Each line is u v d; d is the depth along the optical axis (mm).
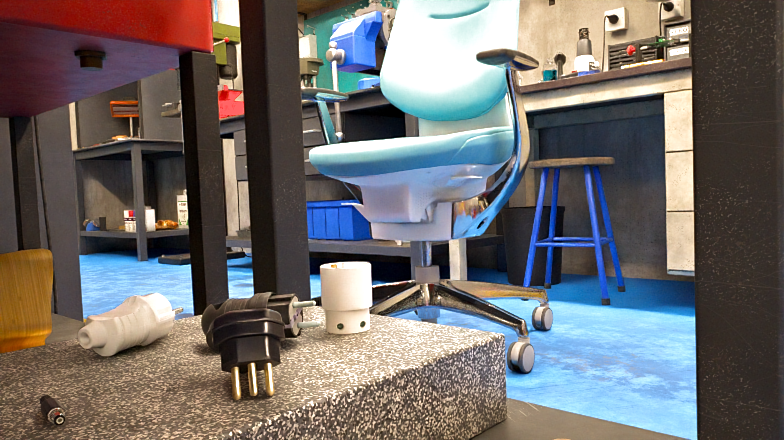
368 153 1368
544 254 2483
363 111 3199
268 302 474
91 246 5140
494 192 1486
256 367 364
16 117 1298
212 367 421
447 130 1859
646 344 1533
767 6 352
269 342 365
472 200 1501
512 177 1450
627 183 2610
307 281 721
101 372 420
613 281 2545
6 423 328
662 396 1156
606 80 1942
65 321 1207
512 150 1577
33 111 1240
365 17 2389
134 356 460
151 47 767
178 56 821
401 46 1839
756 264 364
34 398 369
